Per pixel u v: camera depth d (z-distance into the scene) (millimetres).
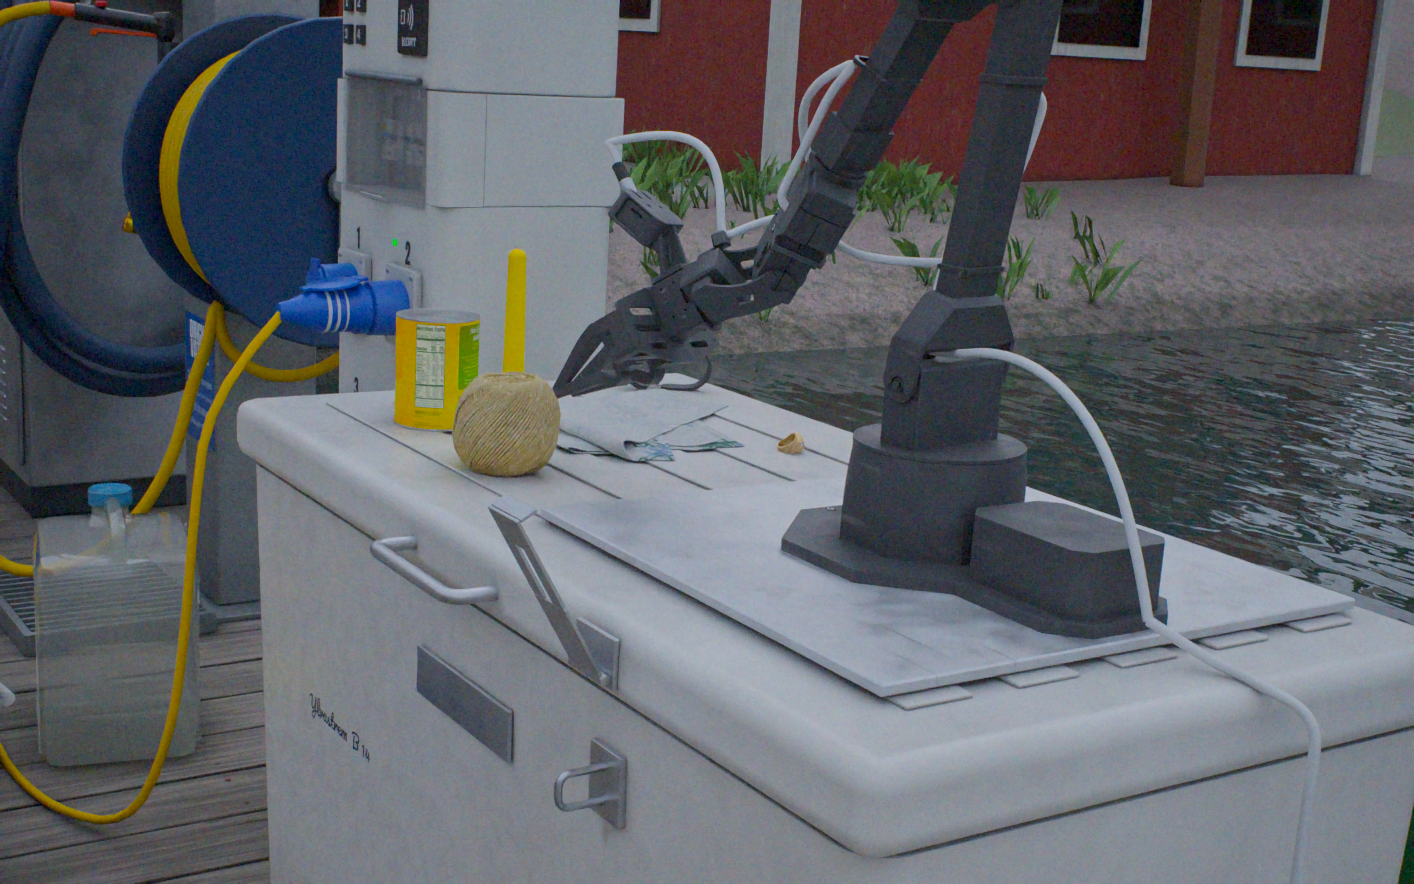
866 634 1102
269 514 1712
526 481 1465
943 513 1223
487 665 1331
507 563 1270
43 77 3096
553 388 1458
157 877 1950
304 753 1697
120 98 3173
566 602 1197
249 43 2605
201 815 2107
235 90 2348
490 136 1911
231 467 2774
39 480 3246
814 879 997
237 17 2587
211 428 1896
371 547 1365
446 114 1880
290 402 1726
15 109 2860
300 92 2395
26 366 3193
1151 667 1109
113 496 2302
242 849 2025
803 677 1056
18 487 3353
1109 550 1120
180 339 3328
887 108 1283
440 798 1432
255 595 2843
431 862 1461
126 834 2052
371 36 2015
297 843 1741
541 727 1266
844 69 1270
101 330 3246
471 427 1459
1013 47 1166
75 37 3110
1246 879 1140
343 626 1575
